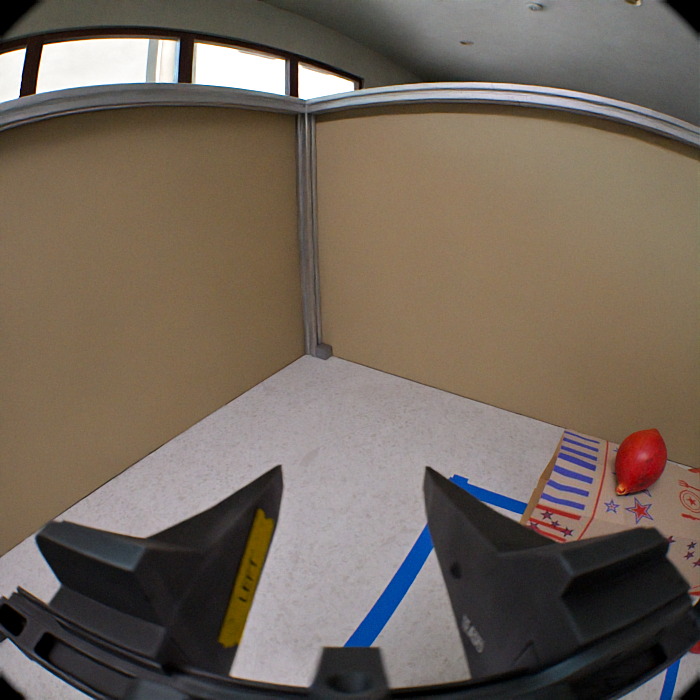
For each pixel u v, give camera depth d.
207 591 0.061
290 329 0.753
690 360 0.373
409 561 0.361
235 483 0.470
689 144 0.245
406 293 0.643
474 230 0.522
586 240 0.424
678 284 0.352
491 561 0.065
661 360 0.409
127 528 0.373
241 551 0.080
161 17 0.897
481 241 0.524
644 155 0.309
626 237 0.382
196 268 0.511
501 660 0.051
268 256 0.638
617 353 0.456
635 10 0.594
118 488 0.433
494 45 1.808
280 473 0.116
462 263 0.558
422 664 0.244
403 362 0.711
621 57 1.220
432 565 0.354
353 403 0.650
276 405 0.643
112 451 0.445
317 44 1.773
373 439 0.561
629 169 0.335
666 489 0.290
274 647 0.262
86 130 0.279
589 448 0.390
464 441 0.549
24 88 0.586
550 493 0.346
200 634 0.055
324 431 0.579
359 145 0.562
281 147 0.573
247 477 0.482
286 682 0.226
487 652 0.058
